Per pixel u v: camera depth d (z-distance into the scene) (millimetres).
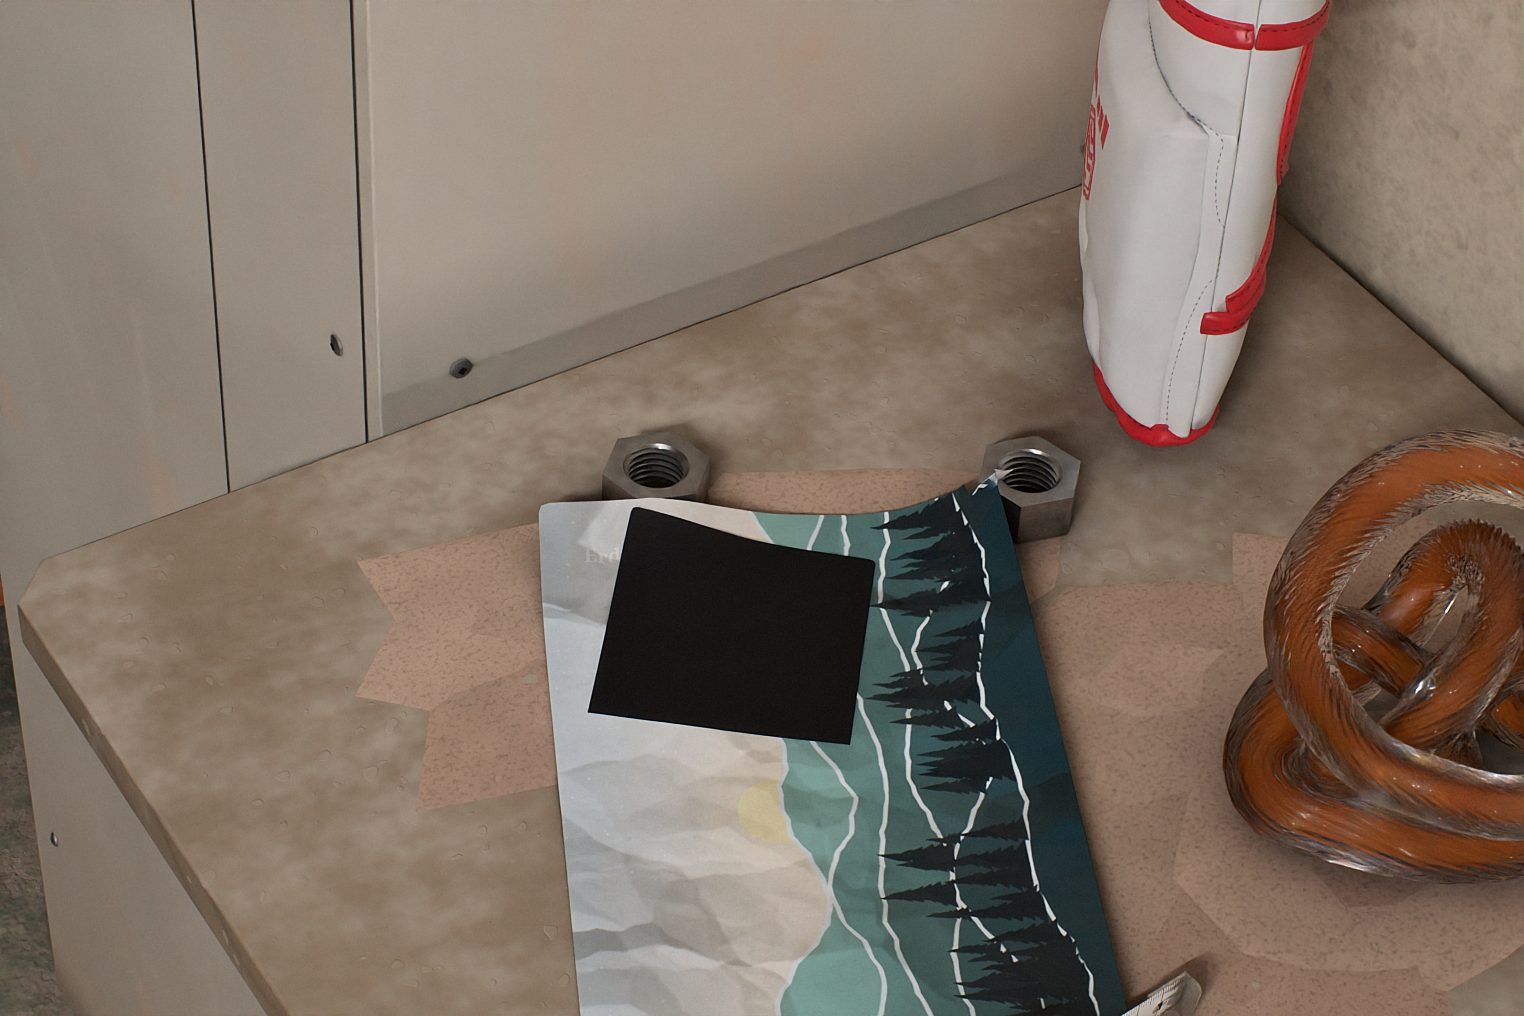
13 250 1450
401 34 1034
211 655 1017
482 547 1055
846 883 963
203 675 1010
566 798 981
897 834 977
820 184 1180
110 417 1409
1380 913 966
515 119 1082
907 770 995
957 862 971
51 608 1027
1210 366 1064
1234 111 1007
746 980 937
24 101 1361
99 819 1667
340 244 1108
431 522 1064
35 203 1397
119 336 1358
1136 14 1057
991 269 1171
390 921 946
